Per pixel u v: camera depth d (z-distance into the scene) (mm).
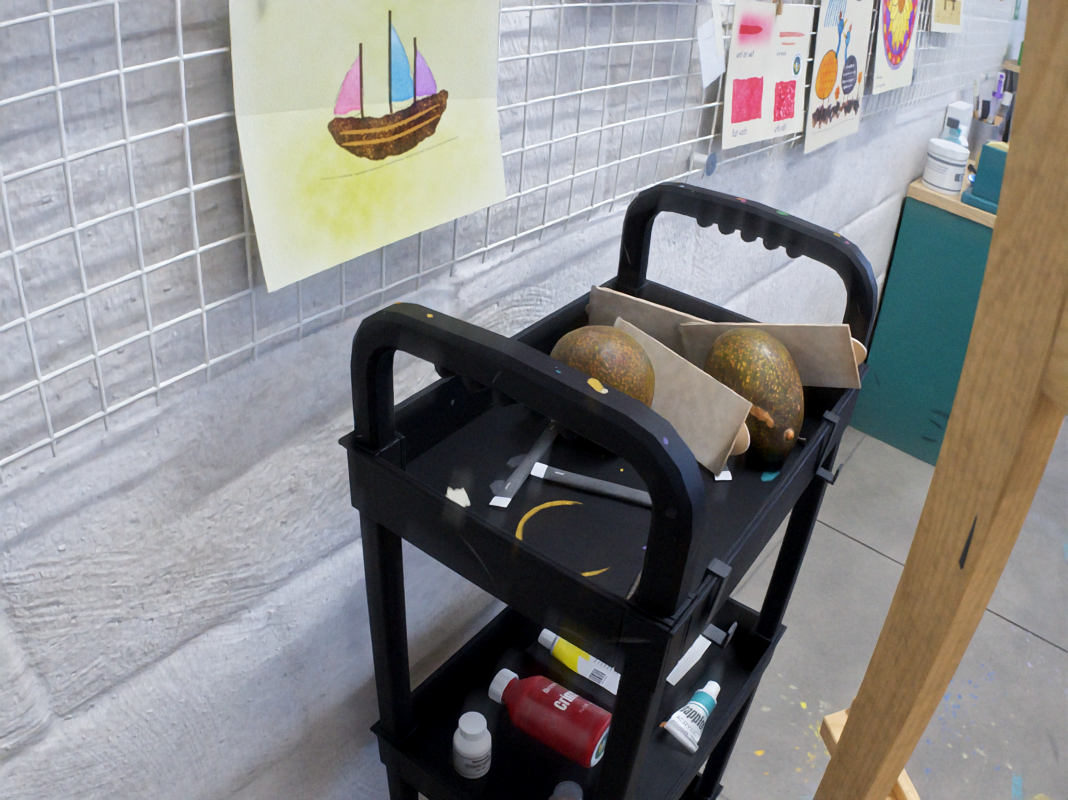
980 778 1115
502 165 577
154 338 451
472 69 529
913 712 328
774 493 482
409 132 505
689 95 809
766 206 616
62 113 351
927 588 303
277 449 561
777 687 1295
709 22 715
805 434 620
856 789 389
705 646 809
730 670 788
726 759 872
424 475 556
